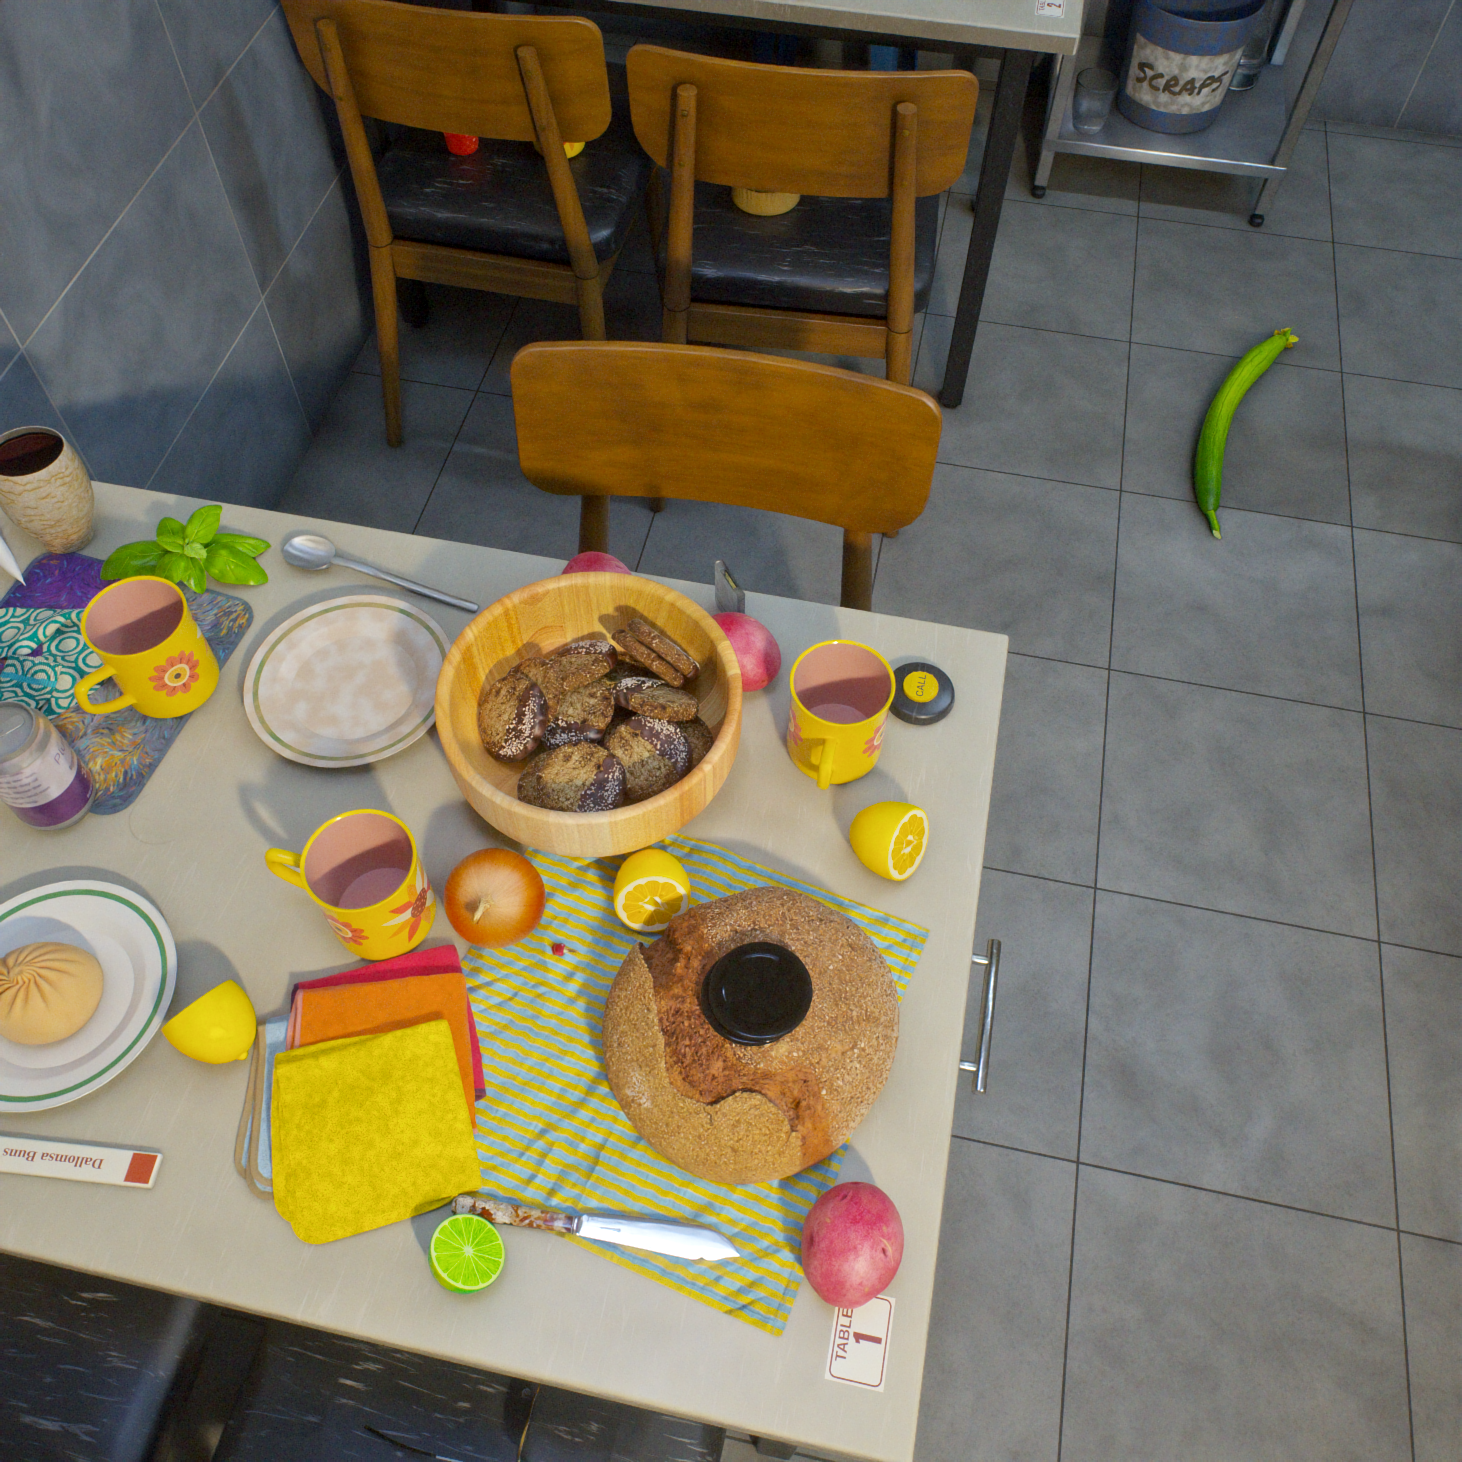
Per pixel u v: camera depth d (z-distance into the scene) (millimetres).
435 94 1829
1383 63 2829
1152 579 2223
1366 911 1886
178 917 1072
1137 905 1891
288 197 2151
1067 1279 1614
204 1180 957
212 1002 971
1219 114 2727
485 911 995
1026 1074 1754
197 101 1856
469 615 1244
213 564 1239
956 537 2273
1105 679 2109
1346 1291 1607
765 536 2273
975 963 1127
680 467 1465
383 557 1283
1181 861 1930
